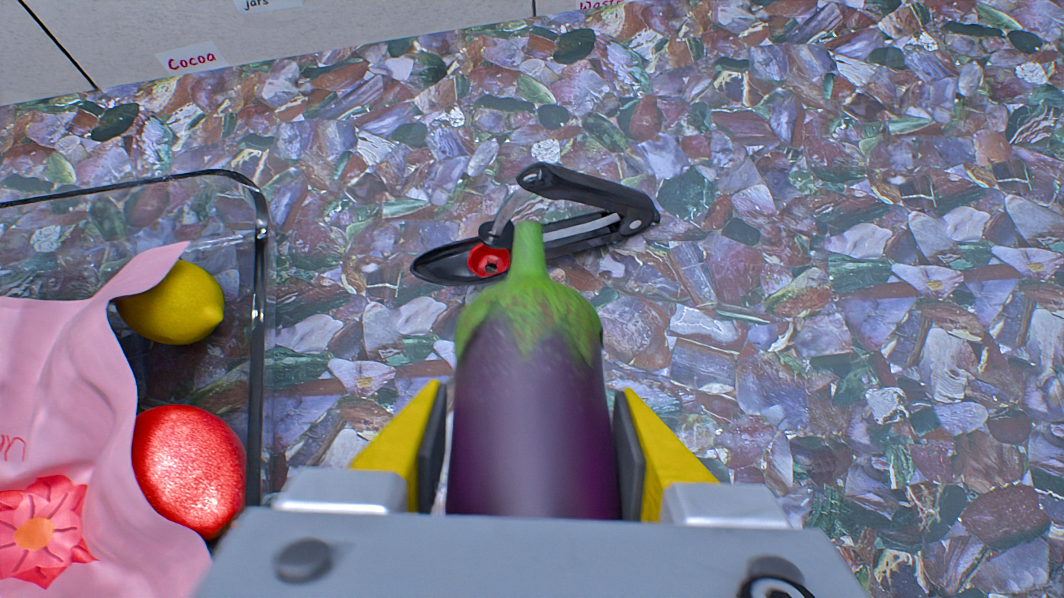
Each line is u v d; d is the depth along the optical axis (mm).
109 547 367
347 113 544
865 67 534
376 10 699
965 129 503
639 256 472
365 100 549
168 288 414
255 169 525
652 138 516
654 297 458
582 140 519
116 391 354
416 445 121
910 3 562
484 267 457
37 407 380
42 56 701
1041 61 527
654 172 502
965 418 411
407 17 713
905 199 480
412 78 556
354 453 424
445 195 504
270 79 565
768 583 73
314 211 505
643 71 545
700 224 481
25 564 380
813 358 433
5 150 549
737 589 76
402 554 79
